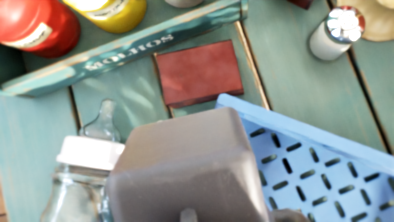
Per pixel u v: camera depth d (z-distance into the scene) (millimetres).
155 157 83
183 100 353
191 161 78
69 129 410
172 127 101
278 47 406
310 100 393
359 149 259
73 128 410
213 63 357
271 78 401
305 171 373
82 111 413
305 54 402
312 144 352
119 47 357
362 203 363
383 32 388
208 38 415
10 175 407
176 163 78
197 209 78
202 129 94
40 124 414
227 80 353
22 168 407
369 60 395
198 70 357
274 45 407
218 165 77
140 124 404
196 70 357
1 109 421
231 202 78
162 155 83
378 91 389
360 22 317
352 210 362
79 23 418
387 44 396
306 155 375
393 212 359
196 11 353
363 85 395
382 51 396
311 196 368
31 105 419
